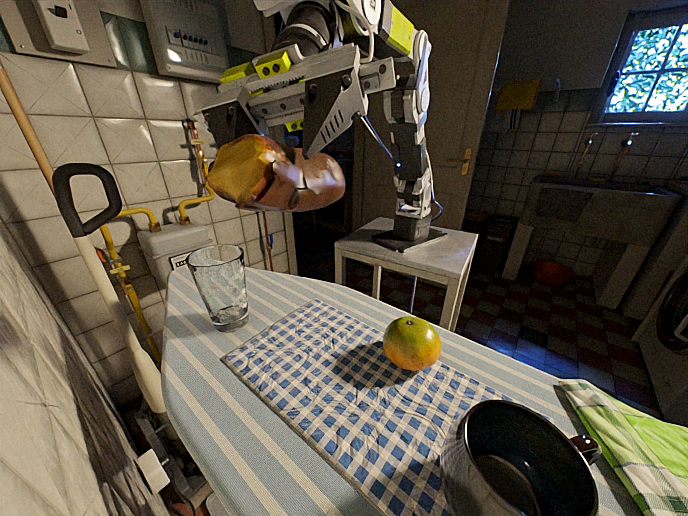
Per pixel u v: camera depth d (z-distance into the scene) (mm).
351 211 3225
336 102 195
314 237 3189
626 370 1430
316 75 202
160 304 1191
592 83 1927
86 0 772
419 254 671
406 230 725
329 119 197
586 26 1851
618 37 1782
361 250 699
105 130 893
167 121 1023
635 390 1317
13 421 182
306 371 355
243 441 275
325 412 303
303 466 255
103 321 1039
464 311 1889
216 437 278
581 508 192
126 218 1006
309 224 3172
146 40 911
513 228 2329
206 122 259
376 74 208
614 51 1887
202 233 1086
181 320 450
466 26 1468
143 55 916
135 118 947
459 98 1611
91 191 908
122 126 924
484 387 337
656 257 1686
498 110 1968
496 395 327
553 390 336
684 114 1787
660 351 1357
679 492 229
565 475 210
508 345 1588
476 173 2611
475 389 334
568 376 1388
